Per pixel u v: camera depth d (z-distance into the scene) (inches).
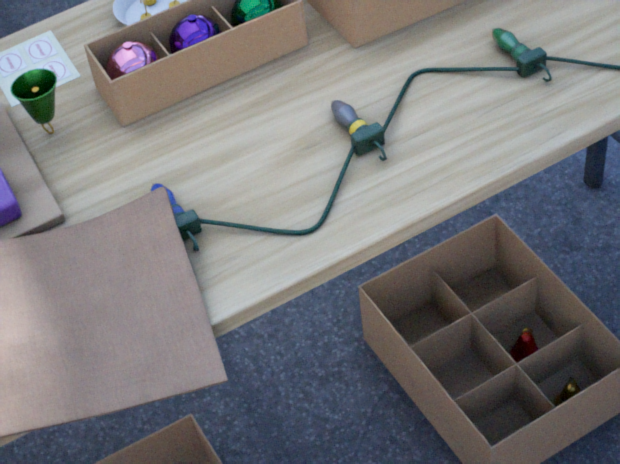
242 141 43.24
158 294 37.70
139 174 42.37
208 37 44.68
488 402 67.26
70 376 35.65
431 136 42.77
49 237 39.74
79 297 37.66
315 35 47.49
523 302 71.70
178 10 45.88
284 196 41.08
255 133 43.51
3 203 39.78
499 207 80.13
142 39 45.79
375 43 46.86
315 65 46.11
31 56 47.92
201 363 36.29
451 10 48.12
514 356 70.68
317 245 39.34
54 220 40.53
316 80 45.45
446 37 46.85
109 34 44.72
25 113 45.34
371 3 45.56
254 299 37.85
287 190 41.28
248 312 37.90
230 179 41.86
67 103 45.57
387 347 69.14
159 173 42.33
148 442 64.36
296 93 44.98
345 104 43.08
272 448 67.62
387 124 42.80
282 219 40.30
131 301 37.58
